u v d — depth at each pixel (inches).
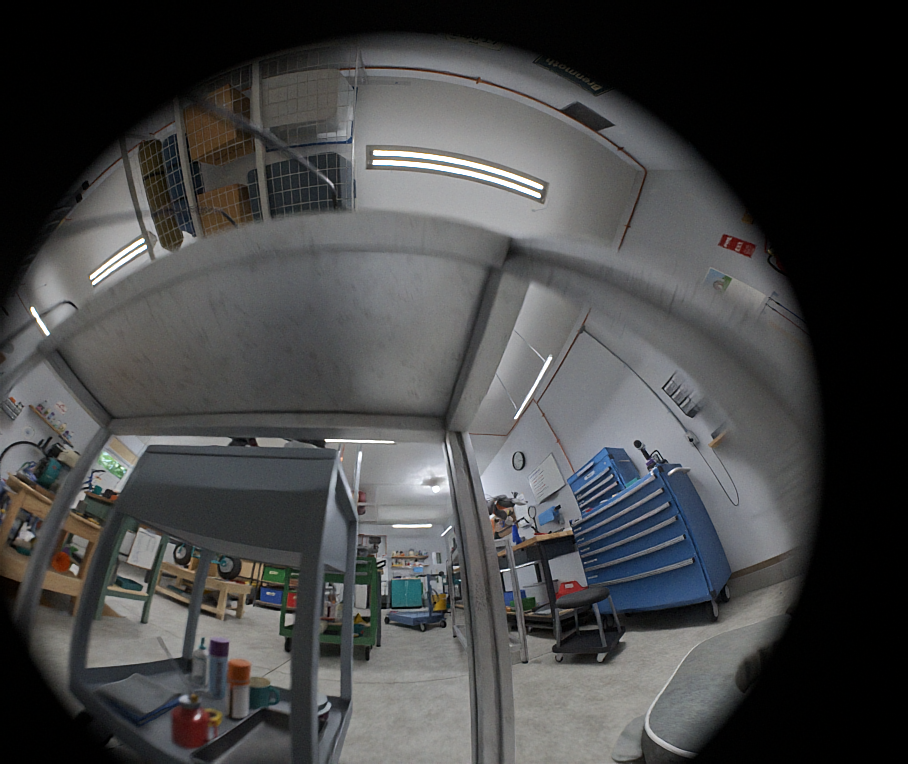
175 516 12.30
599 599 28.78
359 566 61.88
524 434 113.49
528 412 109.17
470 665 6.95
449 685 29.68
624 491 38.60
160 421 12.52
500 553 80.29
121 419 12.15
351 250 6.65
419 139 23.20
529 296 61.78
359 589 210.37
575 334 68.44
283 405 13.67
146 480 13.60
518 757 7.98
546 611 52.64
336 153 20.13
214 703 9.66
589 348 62.48
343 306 8.73
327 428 13.65
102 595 16.98
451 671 36.89
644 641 19.55
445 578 180.93
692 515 21.62
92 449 9.62
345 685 16.76
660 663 11.22
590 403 65.76
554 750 7.19
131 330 6.70
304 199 28.27
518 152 22.46
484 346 9.11
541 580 83.54
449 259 7.03
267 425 13.21
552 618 45.31
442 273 7.56
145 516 11.57
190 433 13.23
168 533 17.46
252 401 13.12
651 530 28.57
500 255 5.73
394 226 5.11
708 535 18.39
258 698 12.45
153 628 25.81
